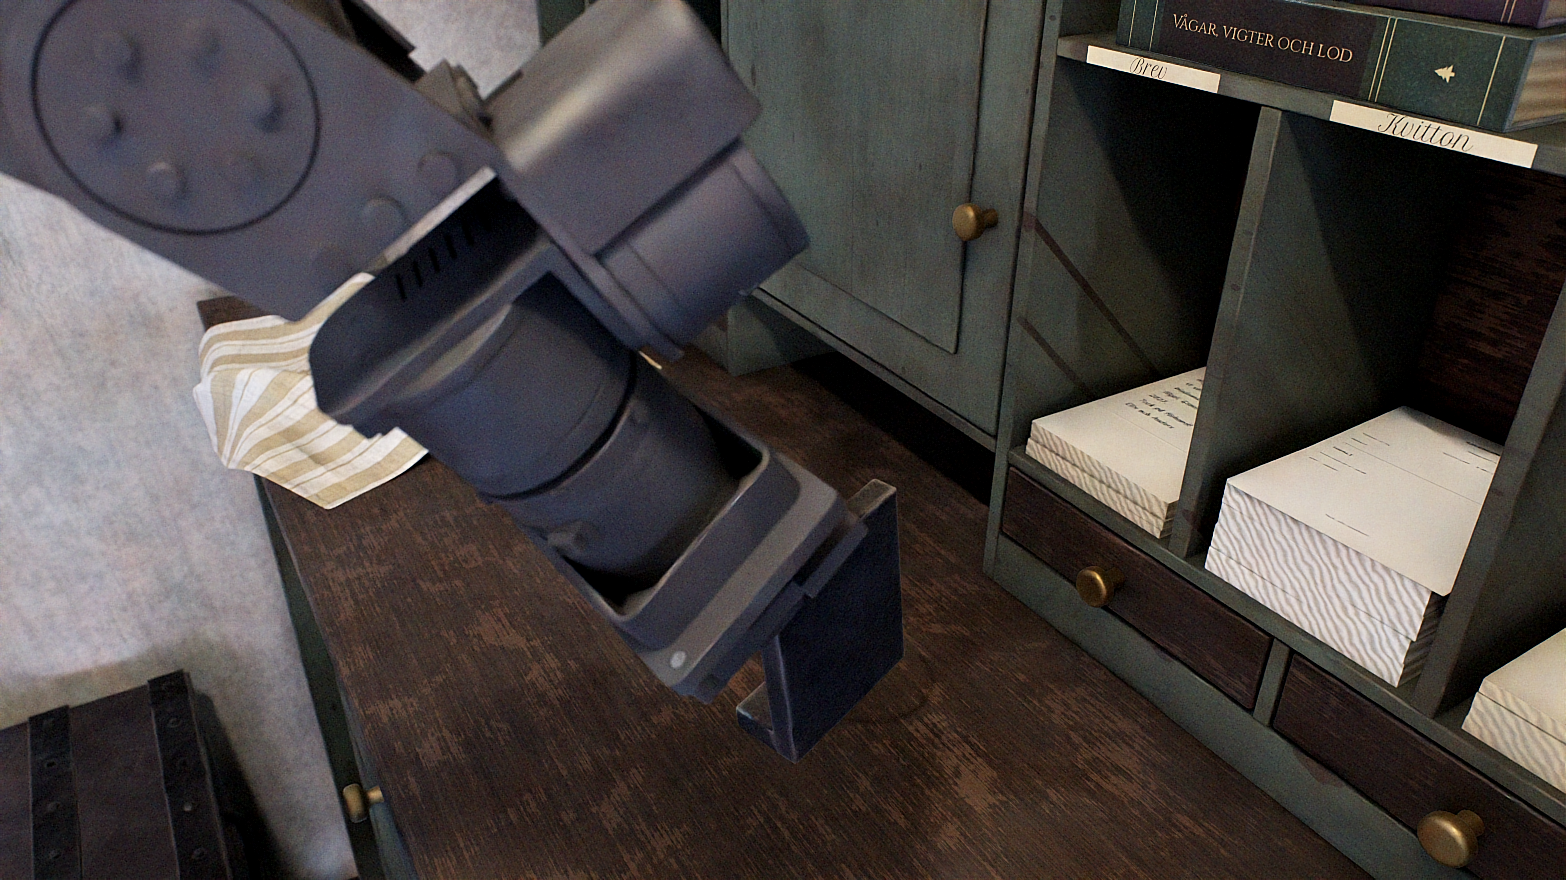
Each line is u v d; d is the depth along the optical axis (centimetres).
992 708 67.1
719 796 61.1
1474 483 58.4
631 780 62.1
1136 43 57.2
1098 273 70.4
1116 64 57.5
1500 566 47.7
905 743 64.6
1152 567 64.4
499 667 70.2
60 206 114.3
